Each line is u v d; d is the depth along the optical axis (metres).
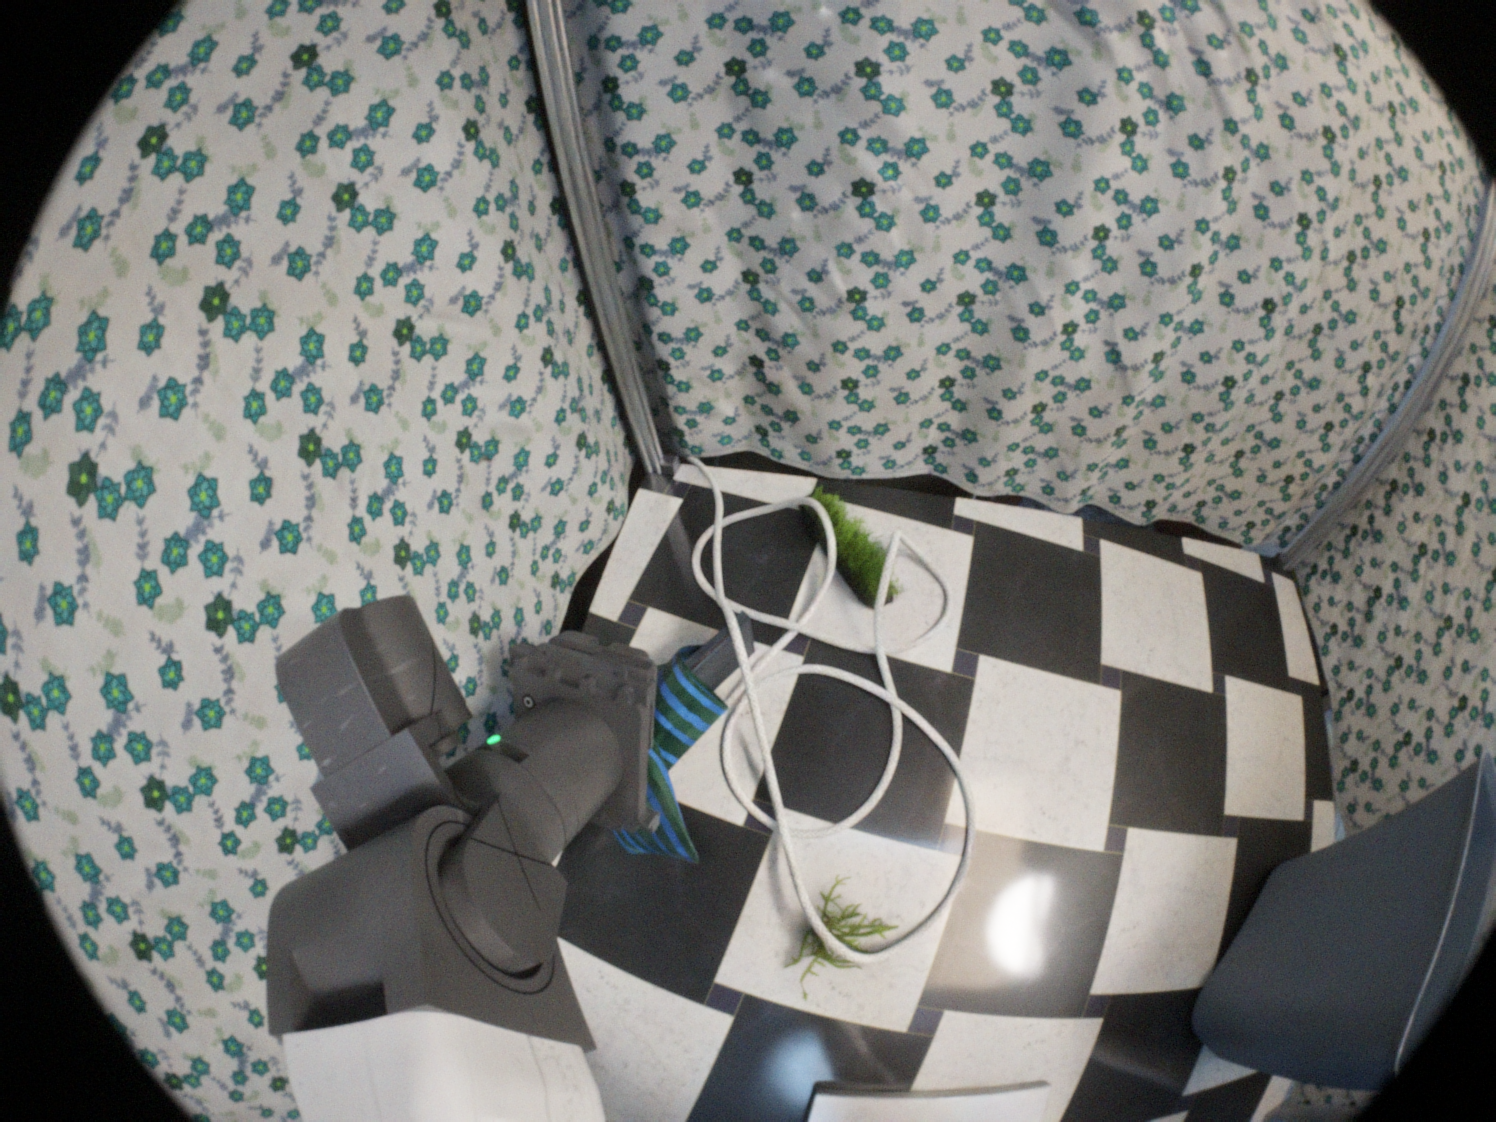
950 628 0.481
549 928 0.098
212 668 0.122
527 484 0.406
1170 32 0.130
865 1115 0.220
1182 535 1.379
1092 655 0.453
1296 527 0.467
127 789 0.060
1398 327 0.181
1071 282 0.336
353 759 0.110
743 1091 0.249
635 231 0.380
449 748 0.149
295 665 0.108
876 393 0.487
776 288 0.418
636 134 0.301
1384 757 0.233
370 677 0.120
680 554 0.541
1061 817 0.369
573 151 0.288
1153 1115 0.154
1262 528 0.479
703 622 0.496
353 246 0.175
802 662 0.469
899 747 0.414
